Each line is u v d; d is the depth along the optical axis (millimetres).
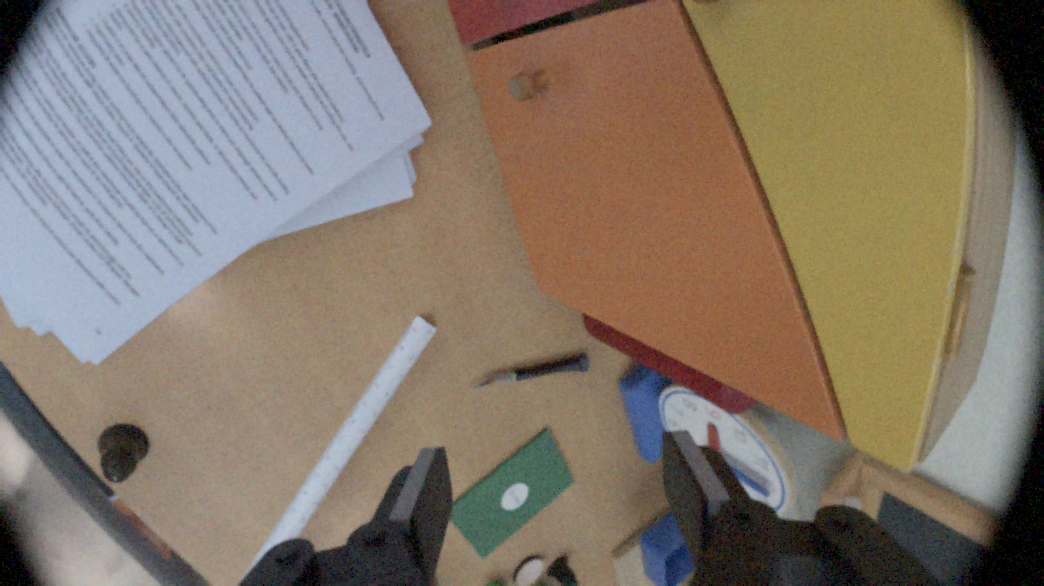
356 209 368
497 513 551
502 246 455
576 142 297
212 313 346
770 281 222
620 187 283
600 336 517
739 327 255
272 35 295
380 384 427
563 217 355
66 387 306
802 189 185
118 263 288
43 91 238
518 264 470
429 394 463
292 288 371
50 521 421
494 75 338
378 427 446
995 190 150
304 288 375
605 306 367
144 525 1065
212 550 397
